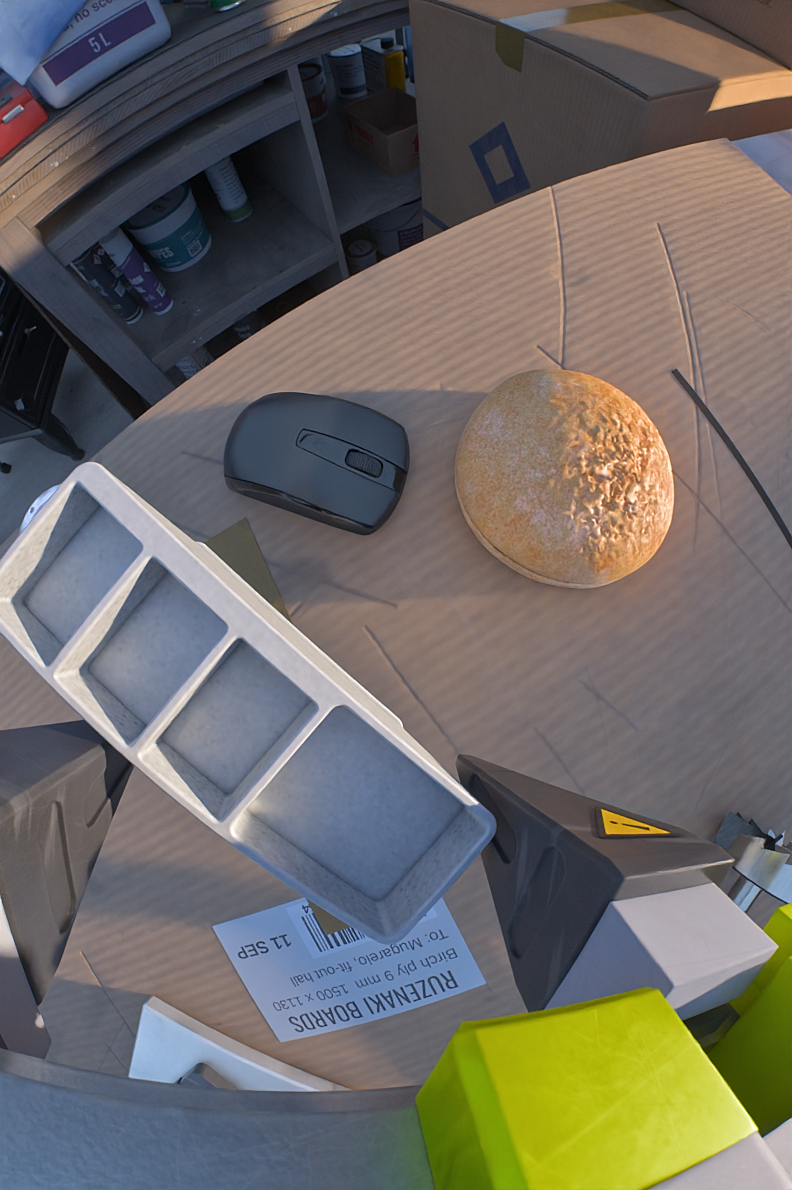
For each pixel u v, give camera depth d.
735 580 0.196
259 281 0.777
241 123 0.461
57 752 0.058
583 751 0.199
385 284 0.236
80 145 0.360
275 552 0.227
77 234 0.484
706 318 0.211
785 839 0.178
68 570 0.076
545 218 0.228
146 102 0.356
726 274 0.212
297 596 0.223
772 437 0.200
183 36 0.307
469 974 0.193
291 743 0.072
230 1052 0.191
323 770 0.085
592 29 0.259
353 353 0.234
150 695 0.079
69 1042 0.214
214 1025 0.205
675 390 0.210
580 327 0.220
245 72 0.391
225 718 0.082
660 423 0.209
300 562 0.225
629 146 0.297
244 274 0.785
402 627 0.215
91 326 0.631
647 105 0.250
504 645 0.209
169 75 0.341
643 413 0.179
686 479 0.205
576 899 0.055
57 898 0.050
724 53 0.238
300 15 0.331
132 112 0.359
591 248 0.224
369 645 0.216
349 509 0.203
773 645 0.190
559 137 0.350
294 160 0.625
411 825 0.089
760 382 0.203
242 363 0.241
